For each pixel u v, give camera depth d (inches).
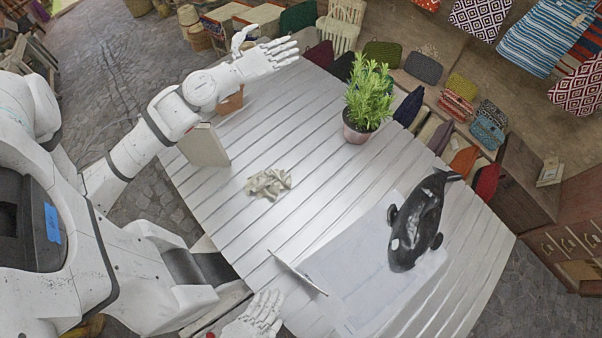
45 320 3.10
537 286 42.86
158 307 10.74
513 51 29.20
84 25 128.30
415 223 22.13
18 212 4.32
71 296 4.28
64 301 3.92
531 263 46.19
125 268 8.61
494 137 39.85
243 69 18.20
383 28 61.30
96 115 73.36
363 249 24.59
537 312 39.48
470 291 21.44
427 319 20.55
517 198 43.51
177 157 30.27
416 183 28.52
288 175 27.92
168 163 29.61
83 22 132.85
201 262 21.50
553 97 27.13
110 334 39.89
